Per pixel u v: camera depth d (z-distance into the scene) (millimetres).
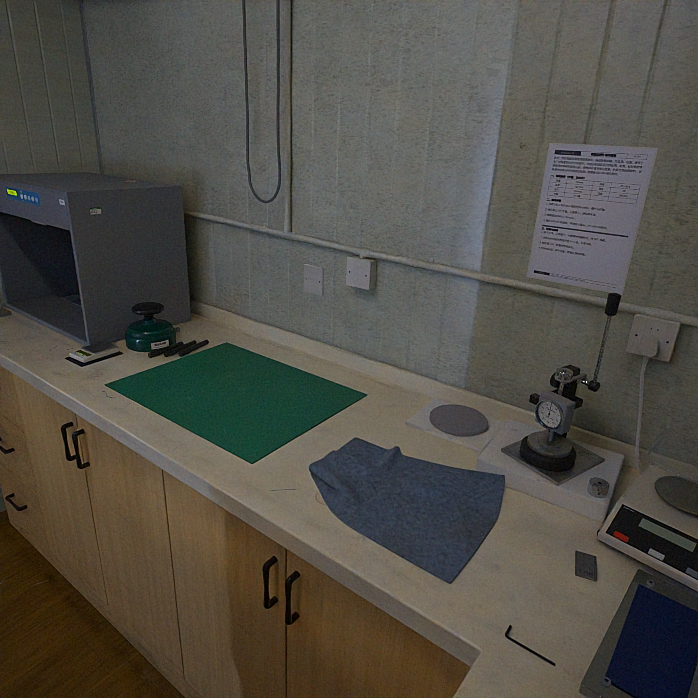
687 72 991
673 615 808
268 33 1549
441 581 894
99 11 1993
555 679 740
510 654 773
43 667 1662
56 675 1640
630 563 952
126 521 1496
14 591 1924
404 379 1571
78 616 1839
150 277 1845
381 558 937
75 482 1653
